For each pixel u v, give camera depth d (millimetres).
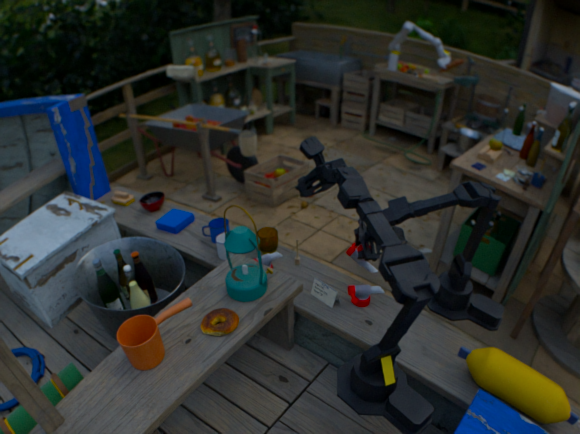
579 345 2326
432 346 1264
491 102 3033
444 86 3057
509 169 1953
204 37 2965
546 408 1046
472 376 1171
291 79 3660
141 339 1085
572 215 1605
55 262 1385
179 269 1438
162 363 1072
